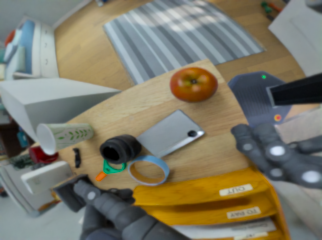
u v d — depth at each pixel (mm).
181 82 136
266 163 53
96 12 1087
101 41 1113
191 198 151
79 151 292
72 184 247
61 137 172
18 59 798
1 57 915
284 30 504
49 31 1250
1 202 446
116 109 237
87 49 1183
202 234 113
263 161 55
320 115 625
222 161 194
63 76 1351
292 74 667
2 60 948
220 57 824
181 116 189
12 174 321
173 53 923
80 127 228
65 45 1305
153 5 867
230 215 115
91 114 258
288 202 144
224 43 787
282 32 535
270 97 571
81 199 240
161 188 209
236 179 159
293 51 581
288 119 737
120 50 1054
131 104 226
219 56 825
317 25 263
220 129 189
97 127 258
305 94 318
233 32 739
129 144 196
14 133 1122
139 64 1021
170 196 172
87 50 1184
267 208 99
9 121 1065
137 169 245
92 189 67
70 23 1253
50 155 304
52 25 1287
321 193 615
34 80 851
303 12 268
